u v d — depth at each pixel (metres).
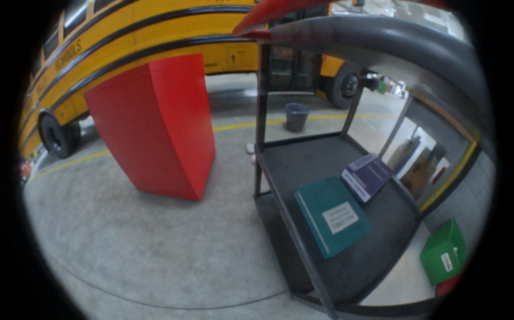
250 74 4.763
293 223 0.296
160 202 0.827
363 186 0.339
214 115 1.900
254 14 0.086
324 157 0.522
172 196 0.851
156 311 0.259
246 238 0.709
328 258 0.241
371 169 0.376
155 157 0.597
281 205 0.338
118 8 0.392
